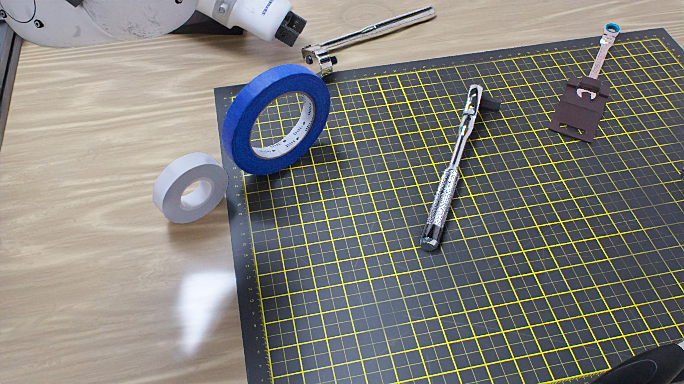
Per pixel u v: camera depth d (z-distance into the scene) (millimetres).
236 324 550
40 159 678
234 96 741
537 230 614
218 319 553
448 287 572
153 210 633
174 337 542
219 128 706
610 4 871
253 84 576
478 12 858
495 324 547
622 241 605
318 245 602
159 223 622
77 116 722
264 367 521
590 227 616
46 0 345
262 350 531
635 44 808
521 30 831
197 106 733
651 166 669
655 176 660
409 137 697
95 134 703
